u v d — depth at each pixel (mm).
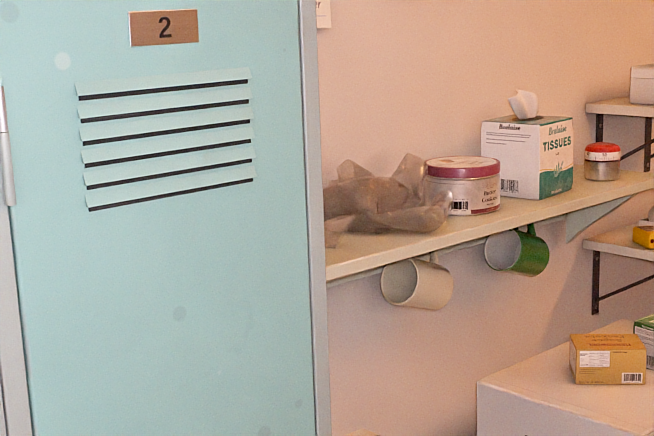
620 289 2022
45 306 706
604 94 1996
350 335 1604
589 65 1947
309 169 855
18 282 692
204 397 813
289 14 817
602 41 1965
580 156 1969
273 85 816
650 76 1868
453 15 1663
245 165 808
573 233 1919
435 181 1539
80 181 711
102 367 744
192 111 767
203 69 768
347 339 1601
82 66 700
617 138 2050
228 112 789
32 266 695
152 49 736
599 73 1974
